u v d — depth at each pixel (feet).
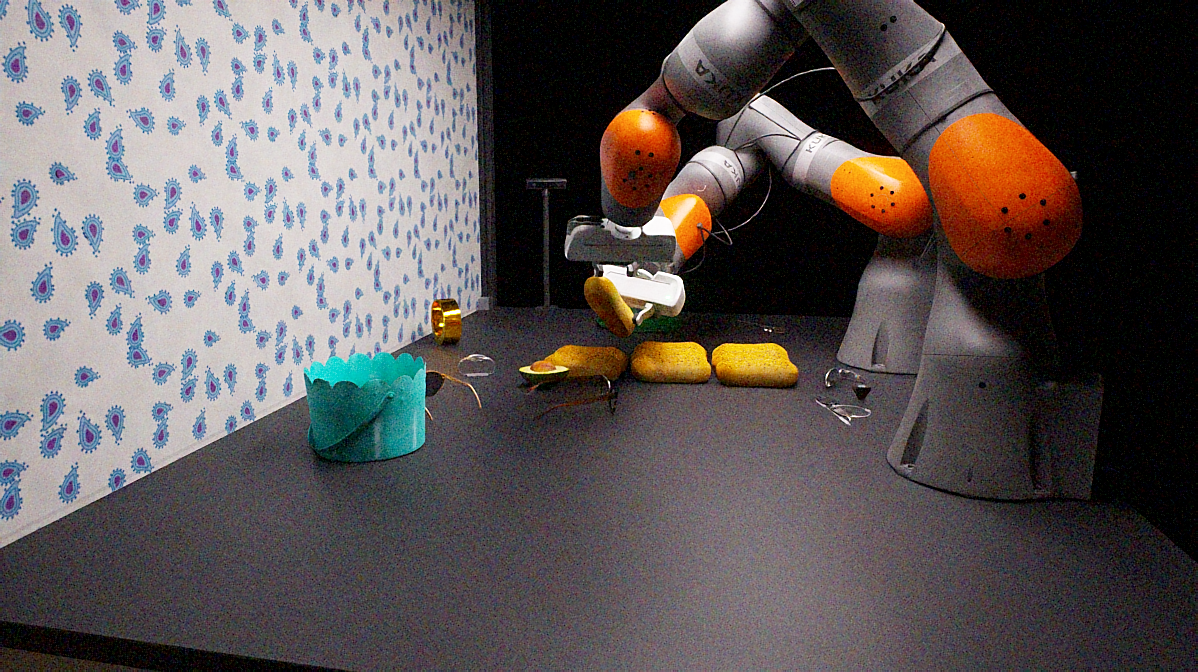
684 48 3.827
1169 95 7.101
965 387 3.428
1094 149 7.318
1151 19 7.021
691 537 3.031
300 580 2.712
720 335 6.891
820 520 3.174
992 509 3.264
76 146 3.220
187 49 3.840
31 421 3.060
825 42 3.400
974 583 2.669
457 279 7.648
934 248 5.628
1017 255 3.155
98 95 3.319
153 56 3.620
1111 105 7.220
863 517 3.198
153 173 3.654
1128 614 2.466
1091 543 2.951
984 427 3.382
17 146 2.953
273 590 2.645
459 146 7.562
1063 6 7.156
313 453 3.970
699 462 3.828
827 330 7.098
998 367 3.353
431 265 6.995
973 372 3.403
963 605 2.532
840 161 5.661
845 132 7.770
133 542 2.993
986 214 3.150
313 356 5.108
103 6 3.322
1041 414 3.361
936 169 3.281
